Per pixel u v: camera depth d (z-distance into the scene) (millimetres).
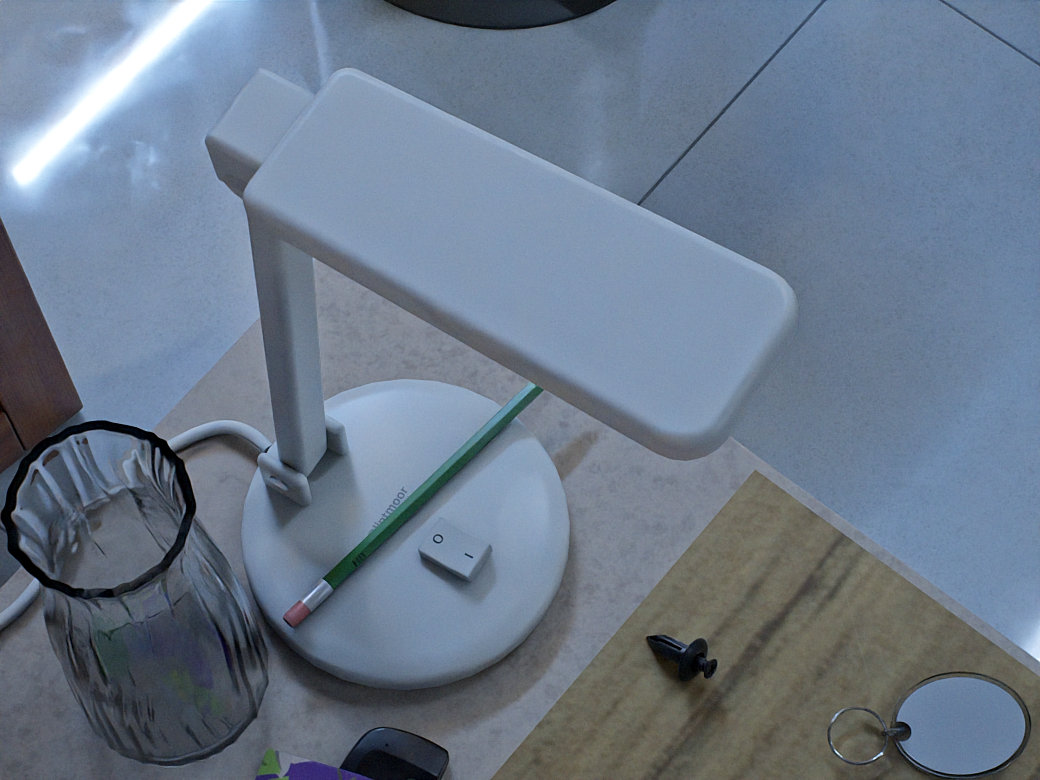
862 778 1091
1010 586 1913
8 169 2064
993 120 2067
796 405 1973
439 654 1098
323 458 1134
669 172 2054
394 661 1098
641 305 788
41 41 2110
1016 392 1974
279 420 1060
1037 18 2103
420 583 1110
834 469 1952
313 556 1116
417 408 1142
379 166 815
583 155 2061
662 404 774
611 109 2076
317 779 1086
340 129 821
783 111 2073
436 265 799
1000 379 1979
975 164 2052
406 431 1138
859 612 1119
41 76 2097
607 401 776
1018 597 1910
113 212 2047
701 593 1124
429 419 1140
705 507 1142
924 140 2061
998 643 1115
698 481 1147
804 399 1975
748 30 2103
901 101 2075
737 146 2061
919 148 2058
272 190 814
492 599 1107
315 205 810
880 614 1119
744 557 1130
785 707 1103
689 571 1128
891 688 1106
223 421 1154
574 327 787
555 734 1100
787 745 1097
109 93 2090
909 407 1971
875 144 2060
